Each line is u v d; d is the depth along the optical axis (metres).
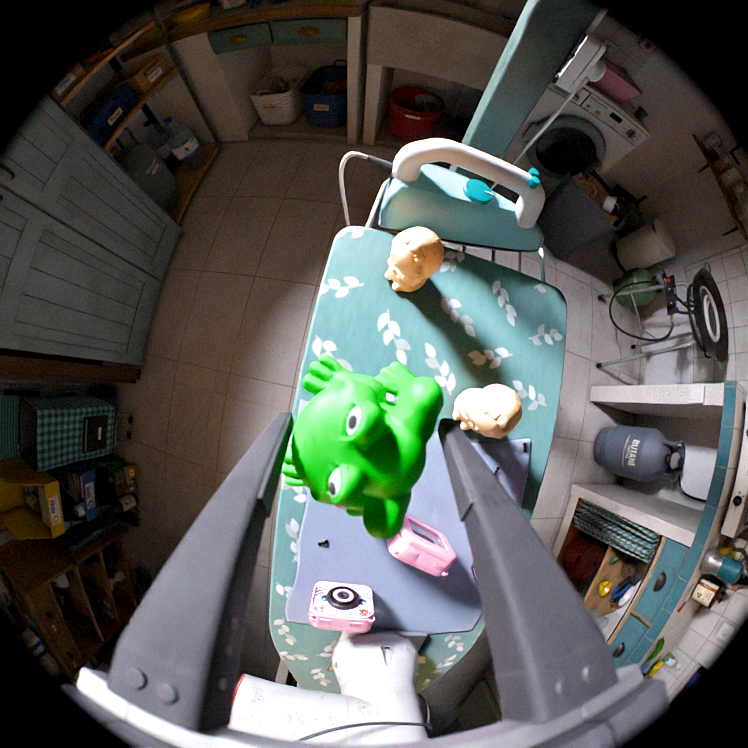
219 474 1.168
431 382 0.094
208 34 0.399
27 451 0.521
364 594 0.305
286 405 1.205
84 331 0.679
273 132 1.181
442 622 0.335
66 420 0.666
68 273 0.528
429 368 0.344
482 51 0.512
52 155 0.247
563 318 0.364
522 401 0.354
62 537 0.685
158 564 1.106
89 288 0.653
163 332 1.161
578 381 1.330
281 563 0.321
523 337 0.356
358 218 1.255
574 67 0.114
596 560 1.068
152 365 1.151
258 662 1.125
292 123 1.192
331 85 1.016
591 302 1.358
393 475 0.087
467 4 0.425
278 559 0.321
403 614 0.331
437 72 0.681
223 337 1.189
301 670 0.313
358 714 0.167
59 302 0.522
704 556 0.396
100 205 0.556
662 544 0.609
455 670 1.226
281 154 1.233
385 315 0.342
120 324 0.886
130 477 1.048
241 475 0.069
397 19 0.433
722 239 0.612
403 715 0.170
